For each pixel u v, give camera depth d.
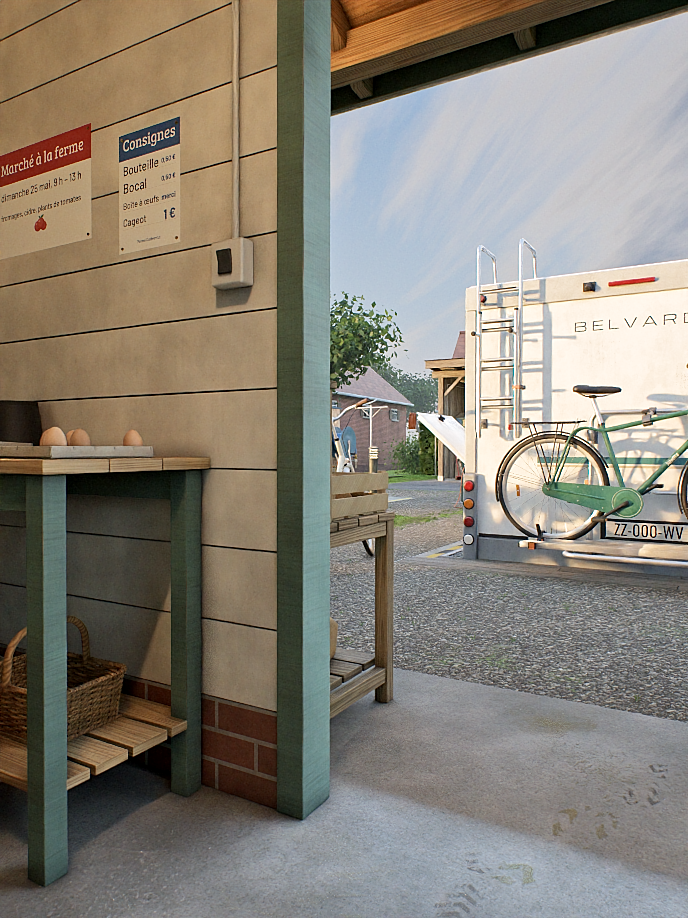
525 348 4.688
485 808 1.477
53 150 1.823
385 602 2.082
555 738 1.835
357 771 1.646
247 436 1.497
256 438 1.484
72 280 1.792
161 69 1.617
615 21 1.991
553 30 2.083
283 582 1.444
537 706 2.062
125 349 1.692
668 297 4.226
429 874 1.248
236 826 1.405
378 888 1.208
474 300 4.855
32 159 1.869
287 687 1.442
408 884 1.219
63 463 1.210
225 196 1.520
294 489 1.426
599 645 2.717
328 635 1.510
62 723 1.236
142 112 1.652
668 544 4.243
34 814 1.219
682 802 1.504
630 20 1.970
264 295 1.468
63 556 1.234
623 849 1.327
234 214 1.487
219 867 1.268
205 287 1.554
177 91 1.591
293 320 1.422
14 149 1.913
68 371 1.805
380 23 2.171
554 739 1.829
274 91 1.447
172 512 1.531
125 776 1.618
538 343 4.641
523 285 4.673
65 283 1.806
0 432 1.738
